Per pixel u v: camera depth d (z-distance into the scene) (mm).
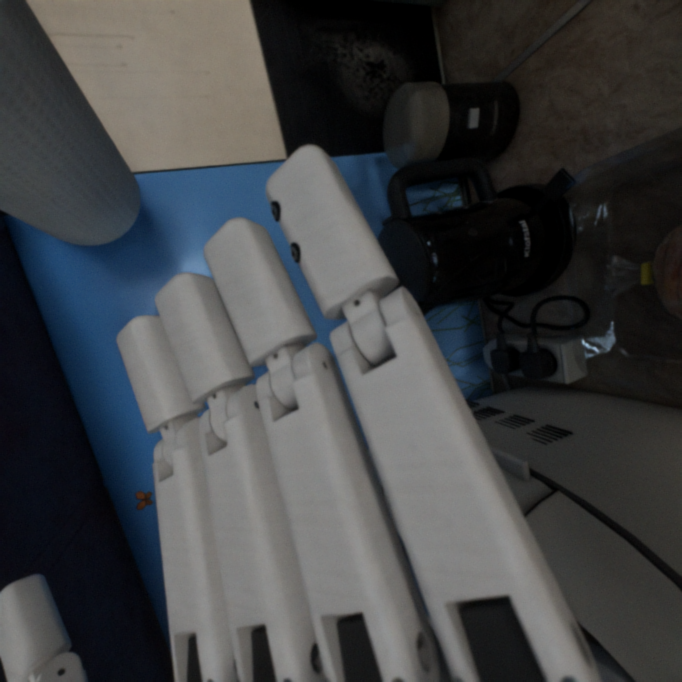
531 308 478
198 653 58
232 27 402
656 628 167
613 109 330
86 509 331
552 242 395
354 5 455
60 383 350
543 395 421
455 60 484
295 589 54
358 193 476
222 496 61
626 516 210
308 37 436
